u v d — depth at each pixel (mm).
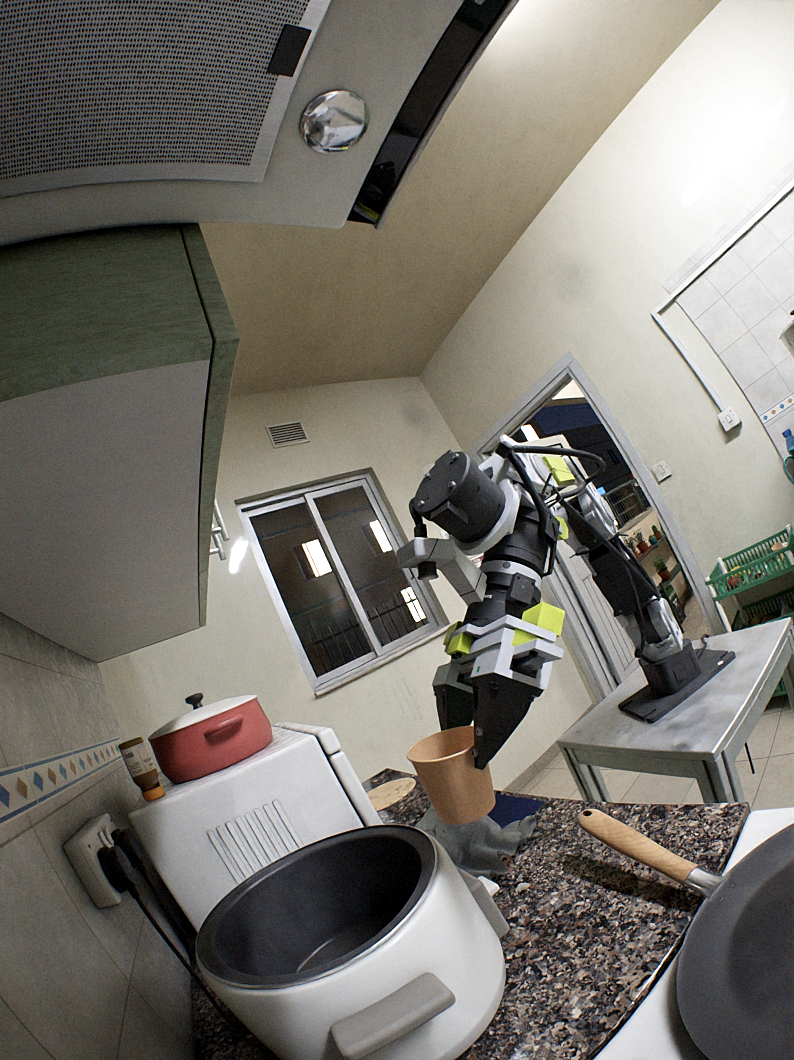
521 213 1877
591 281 1841
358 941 306
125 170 186
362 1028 131
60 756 397
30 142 123
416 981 167
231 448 2234
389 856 355
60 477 262
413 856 328
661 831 331
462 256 2082
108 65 108
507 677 245
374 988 160
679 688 565
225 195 254
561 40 847
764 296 1164
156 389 246
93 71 107
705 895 194
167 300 233
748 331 1285
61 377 189
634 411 1901
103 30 84
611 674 2563
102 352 197
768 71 571
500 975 210
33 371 172
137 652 1599
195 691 1647
